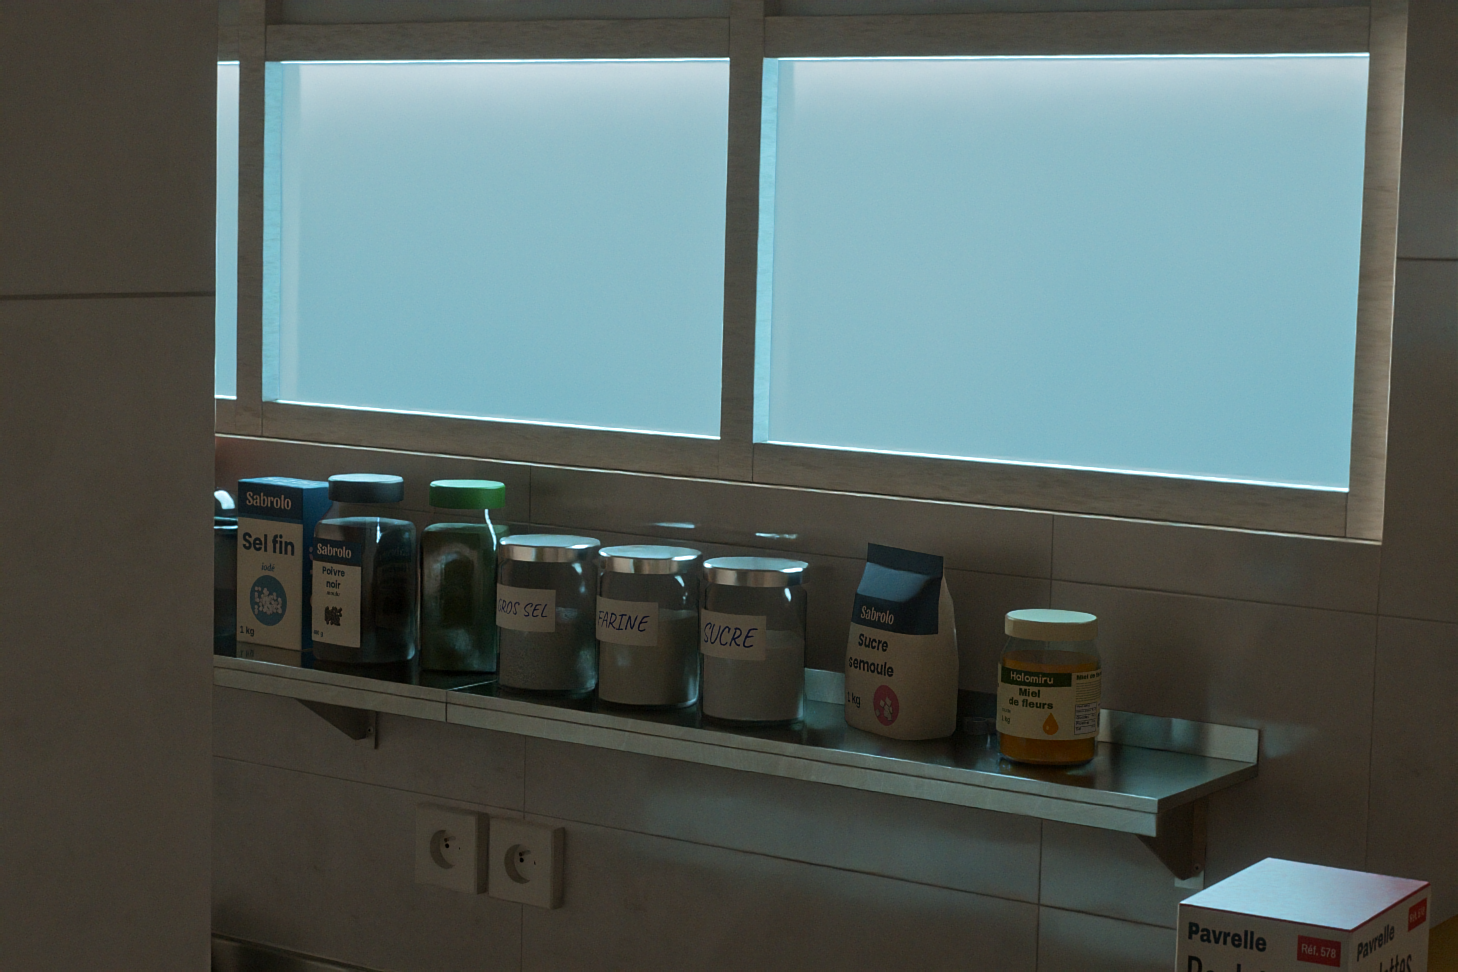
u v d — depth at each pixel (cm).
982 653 262.9
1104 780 238.6
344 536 285.3
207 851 95.7
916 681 253.0
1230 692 249.1
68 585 89.7
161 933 94.2
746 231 276.9
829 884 274.1
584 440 289.9
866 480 271.2
